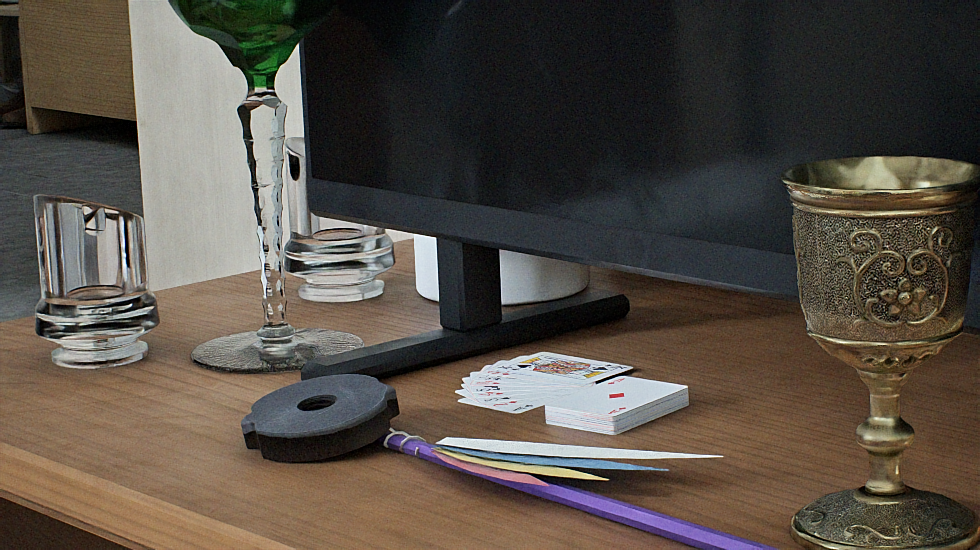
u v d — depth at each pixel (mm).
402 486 866
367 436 904
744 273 907
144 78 1598
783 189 883
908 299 742
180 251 1601
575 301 1109
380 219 1078
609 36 941
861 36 842
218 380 1036
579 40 955
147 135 1607
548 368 1025
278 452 902
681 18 908
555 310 1092
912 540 760
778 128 880
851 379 991
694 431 922
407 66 1043
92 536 1211
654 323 1109
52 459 922
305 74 1103
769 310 1126
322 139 1100
